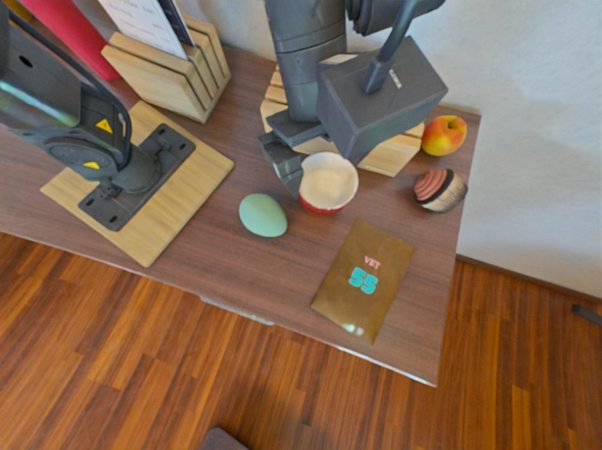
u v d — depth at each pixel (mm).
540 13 299
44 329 1170
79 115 227
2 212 373
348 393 1093
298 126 209
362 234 359
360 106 130
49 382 1117
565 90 365
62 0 345
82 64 441
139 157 325
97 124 248
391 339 326
